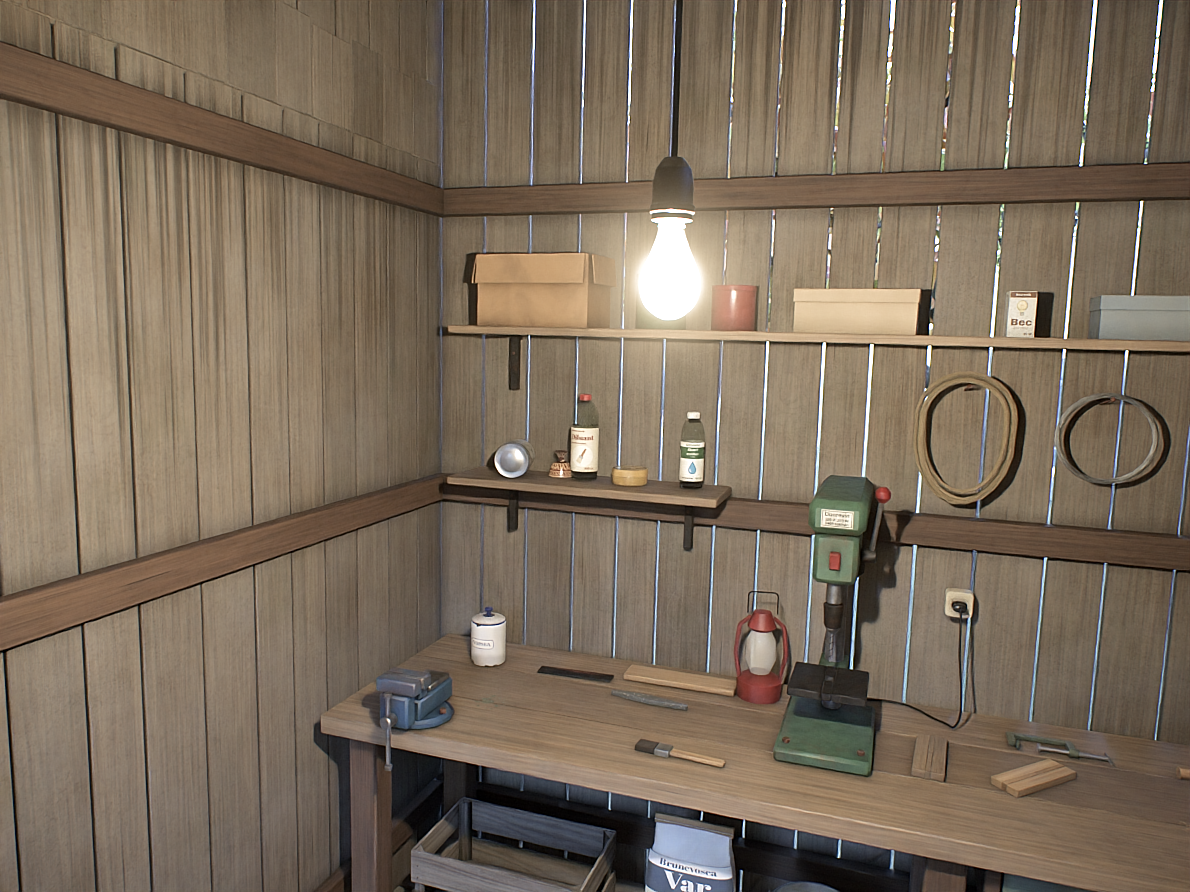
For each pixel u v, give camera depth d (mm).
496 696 2357
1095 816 1823
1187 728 2215
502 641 2576
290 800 2229
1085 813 1834
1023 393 2256
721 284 2486
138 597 1684
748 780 1940
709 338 2240
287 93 2049
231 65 1877
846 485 2186
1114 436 2197
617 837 2733
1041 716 2328
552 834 2559
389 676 2121
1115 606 2238
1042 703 2323
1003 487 2296
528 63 2602
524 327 2409
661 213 806
